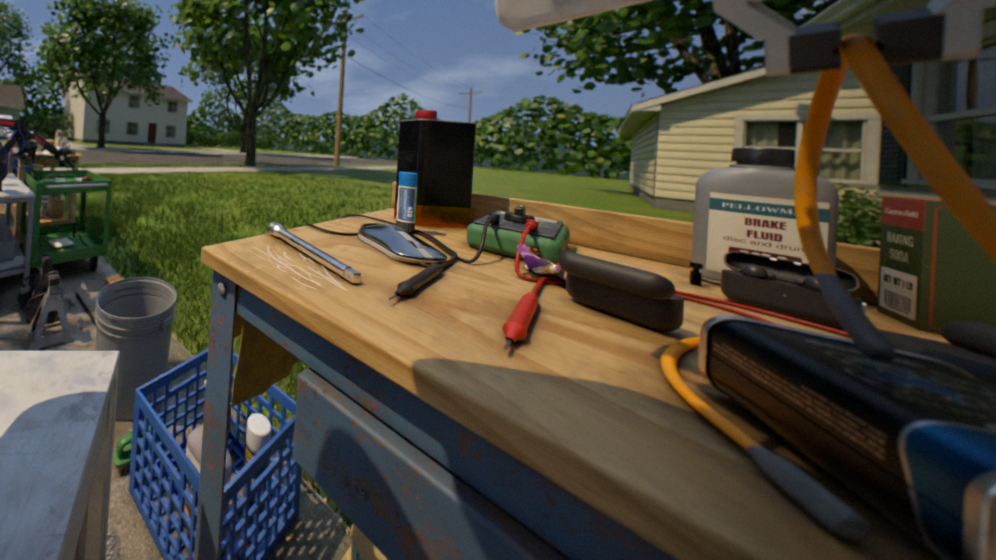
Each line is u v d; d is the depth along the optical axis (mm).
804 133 159
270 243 388
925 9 112
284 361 494
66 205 3742
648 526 118
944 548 97
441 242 429
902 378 128
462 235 489
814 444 128
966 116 2386
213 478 336
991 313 250
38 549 175
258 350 451
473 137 532
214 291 353
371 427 206
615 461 131
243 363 439
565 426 147
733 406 166
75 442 236
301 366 1318
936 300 264
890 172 2881
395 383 203
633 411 158
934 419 107
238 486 629
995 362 187
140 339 1022
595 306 265
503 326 218
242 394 445
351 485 211
